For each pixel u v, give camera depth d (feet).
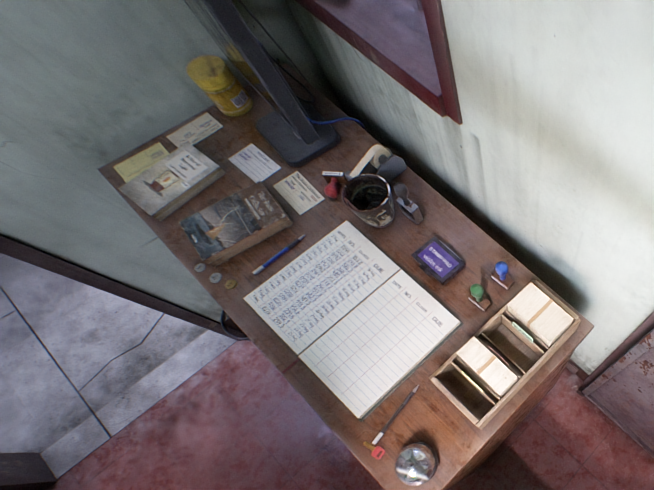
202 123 2.777
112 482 4.180
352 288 2.367
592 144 1.635
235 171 2.657
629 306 2.476
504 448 4.520
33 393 4.445
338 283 2.373
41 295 4.844
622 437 4.637
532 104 1.722
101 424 4.384
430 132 2.701
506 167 2.299
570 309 2.205
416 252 2.457
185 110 2.828
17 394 4.432
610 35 1.219
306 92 2.936
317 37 2.900
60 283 4.911
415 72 2.210
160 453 4.303
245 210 2.450
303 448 4.401
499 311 2.203
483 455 3.332
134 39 2.395
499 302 2.430
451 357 2.096
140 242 3.199
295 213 2.569
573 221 2.203
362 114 3.444
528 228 2.704
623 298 2.454
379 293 2.355
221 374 4.633
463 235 2.582
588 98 1.469
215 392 4.558
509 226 2.920
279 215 2.451
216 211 2.436
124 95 2.531
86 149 2.569
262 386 4.611
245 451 4.357
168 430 4.389
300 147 2.692
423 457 1.964
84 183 2.679
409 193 2.673
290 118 2.222
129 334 4.737
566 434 4.613
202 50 2.672
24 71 2.161
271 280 2.356
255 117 2.827
